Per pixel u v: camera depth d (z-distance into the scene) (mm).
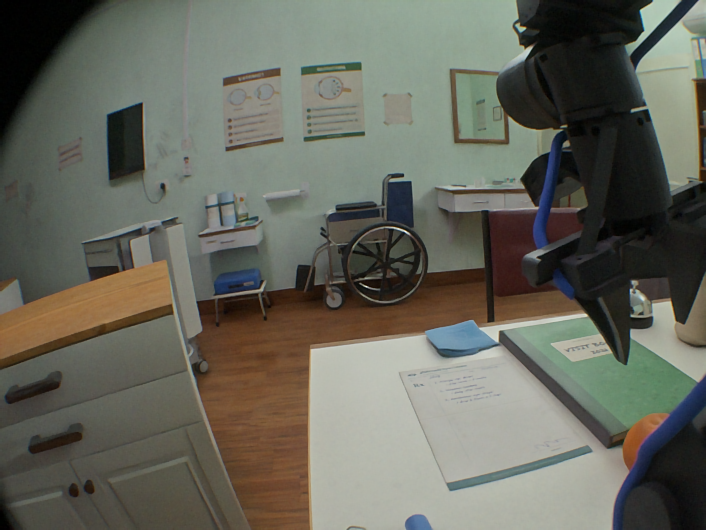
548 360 477
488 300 1180
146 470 751
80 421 631
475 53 2686
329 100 2637
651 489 126
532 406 417
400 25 2501
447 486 319
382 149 2860
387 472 340
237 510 916
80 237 2513
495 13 2563
